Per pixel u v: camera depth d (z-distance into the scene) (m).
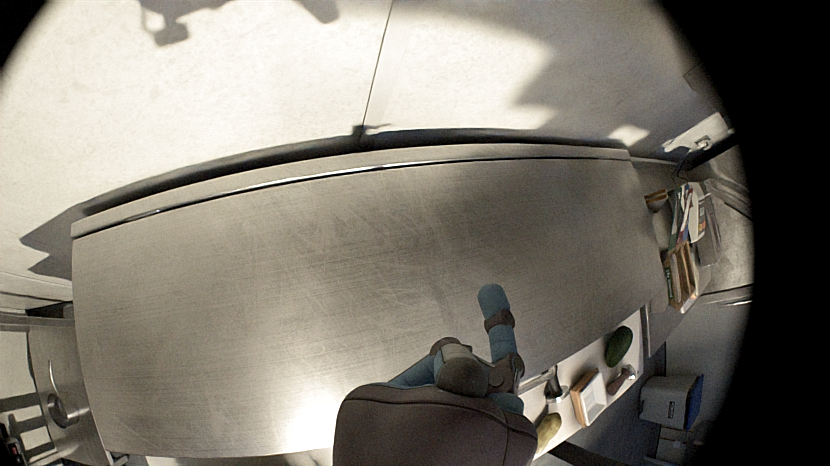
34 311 1.040
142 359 0.335
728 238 0.560
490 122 0.458
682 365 1.200
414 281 0.404
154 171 0.379
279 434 0.341
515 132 0.504
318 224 0.405
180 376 0.340
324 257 0.397
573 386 0.514
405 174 0.436
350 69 0.295
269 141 0.405
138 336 0.341
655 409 1.226
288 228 0.400
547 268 0.435
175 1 0.143
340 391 0.363
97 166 0.303
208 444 0.323
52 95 0.152
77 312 0.329
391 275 0.402
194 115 0.298
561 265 0.441
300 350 0.369
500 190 0.453
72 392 0.898
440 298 0.404
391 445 0.079
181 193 0.388
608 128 0.493
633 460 1.321
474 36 0.254
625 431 1.376
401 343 0.385
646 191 0.669
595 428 1.362
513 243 0.436
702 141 0.498
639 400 1.443
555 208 0.463
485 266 0.421
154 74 0.211
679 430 1.011
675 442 0.955
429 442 0.074
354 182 0.424
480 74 0.325
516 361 0.149
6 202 0.232
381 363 0.377
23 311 0.932
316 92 0.324
